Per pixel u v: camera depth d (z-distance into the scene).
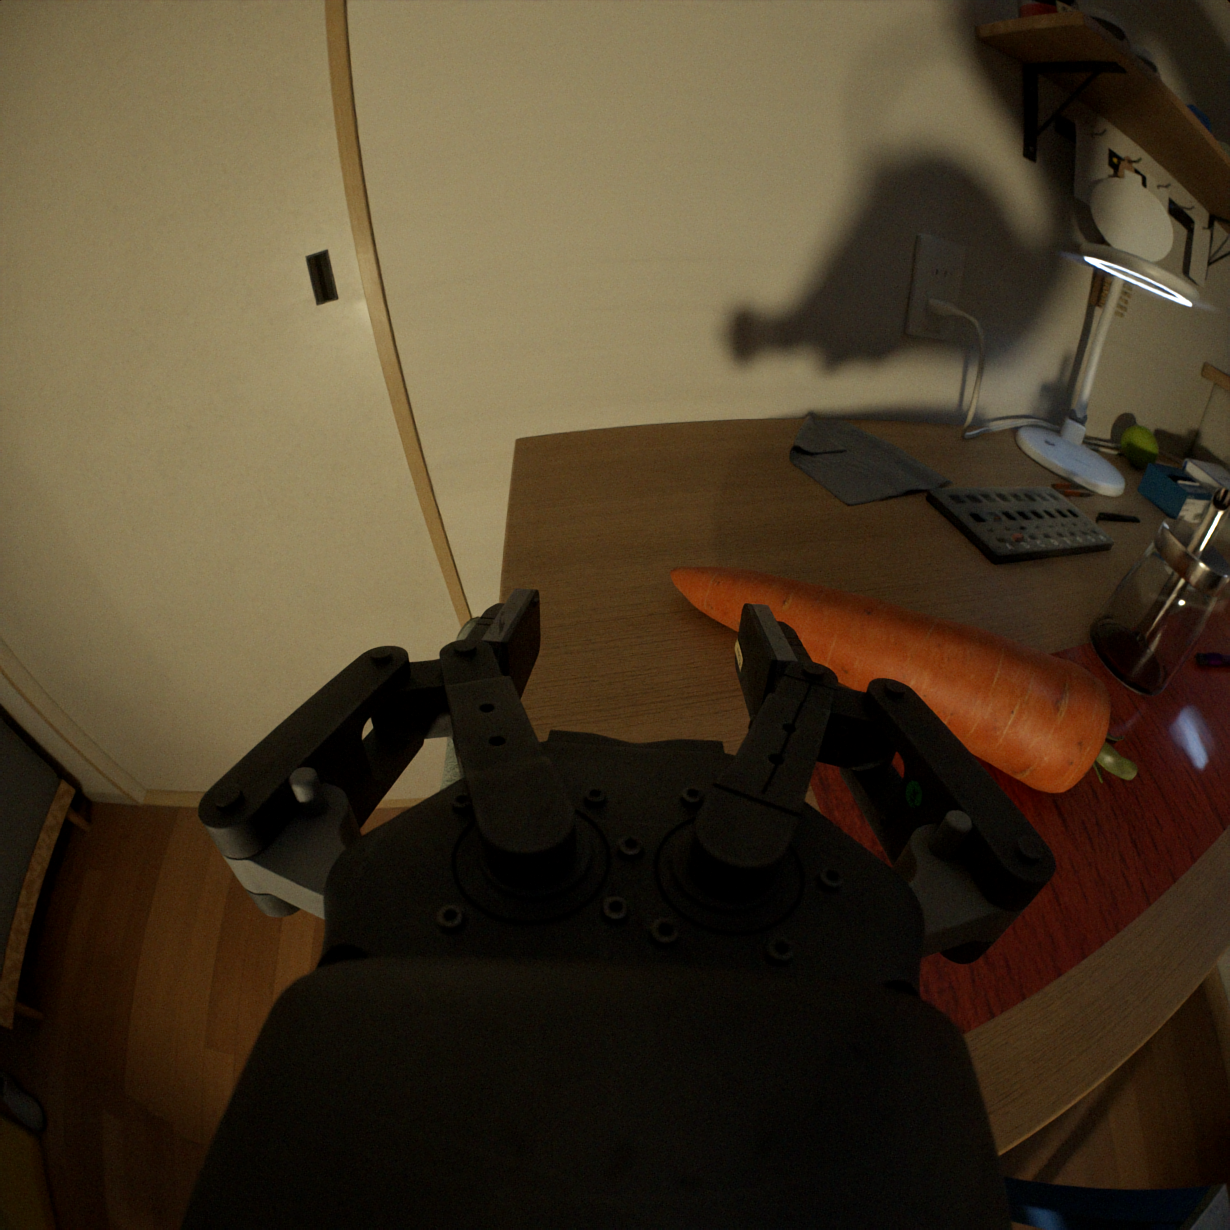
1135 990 0.095
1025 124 0.238
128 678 0.702
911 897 0.053
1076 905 0.133
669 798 0.071
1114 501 0.389
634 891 0.056
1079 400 0.430
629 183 0.331
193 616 0.602
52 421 0.344
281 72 0.196
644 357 0.452
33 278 0.216
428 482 0.508
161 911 0.753
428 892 0.053
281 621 0.637
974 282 0.394
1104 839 0.150
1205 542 0.152
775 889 0.055
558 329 0.422
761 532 0.341
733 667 0.252
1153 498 0.391
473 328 0.409
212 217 0.278
